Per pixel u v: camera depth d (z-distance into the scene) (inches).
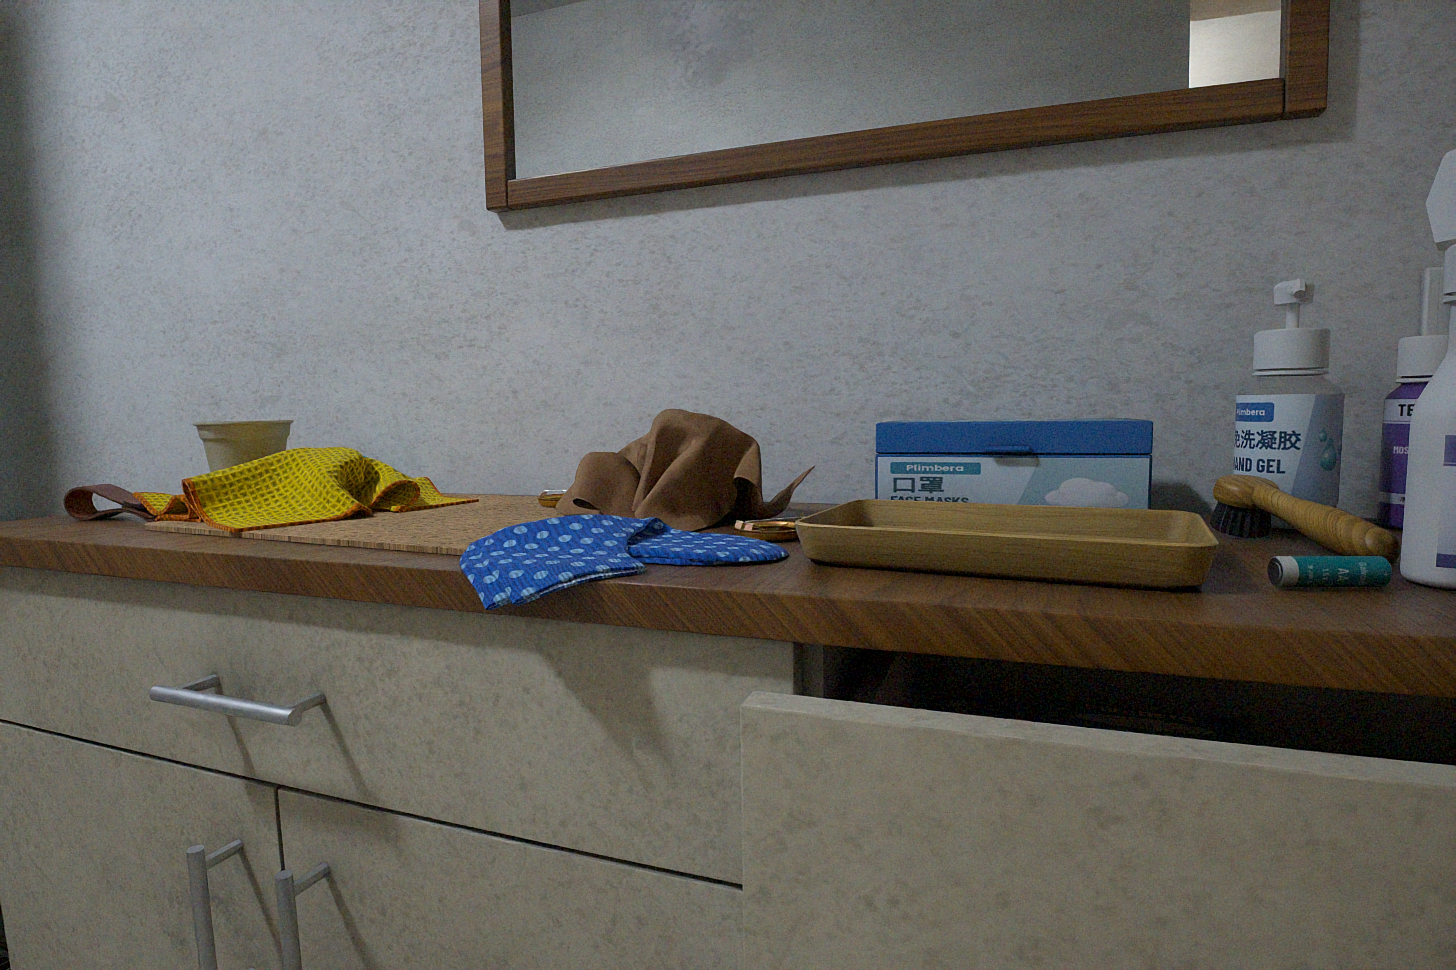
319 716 20.39
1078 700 21.75
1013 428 21.95
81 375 44.43
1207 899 10.09
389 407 36.57
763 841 12.28
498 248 33.61
